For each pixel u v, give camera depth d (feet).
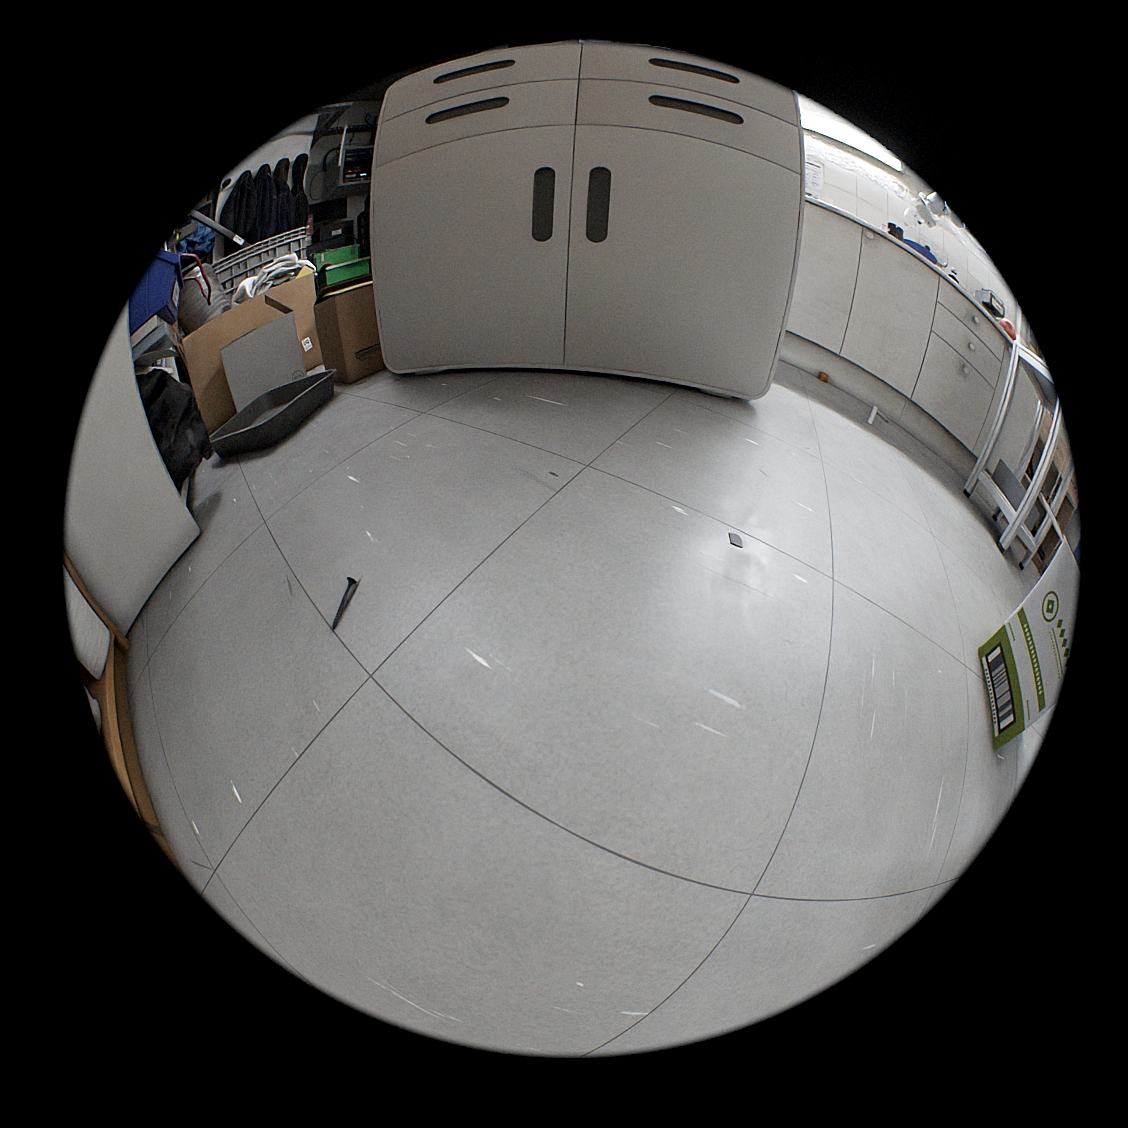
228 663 0.557
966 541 1.160
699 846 0.420
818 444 1.625
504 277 1.464
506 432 1.383
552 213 1.130
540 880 0.380
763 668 0.694
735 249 1.122
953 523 1.291
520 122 0.582
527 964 0.221
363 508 1.029
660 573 0.890
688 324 1.555
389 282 1.438
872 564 0.946
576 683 0.677
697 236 1.123
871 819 0.347
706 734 0.593
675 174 0.826
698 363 1.726
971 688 0.480
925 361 1.922
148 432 0.401
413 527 0.972
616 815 0.482
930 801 0.280
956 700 0.480
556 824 0.468
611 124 0.585
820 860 0.321
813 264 2.233
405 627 0.739
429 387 1.827
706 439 1.445
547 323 1.679
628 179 0.910
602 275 1.416
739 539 0.987
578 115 0.538
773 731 0.581
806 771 0.498
